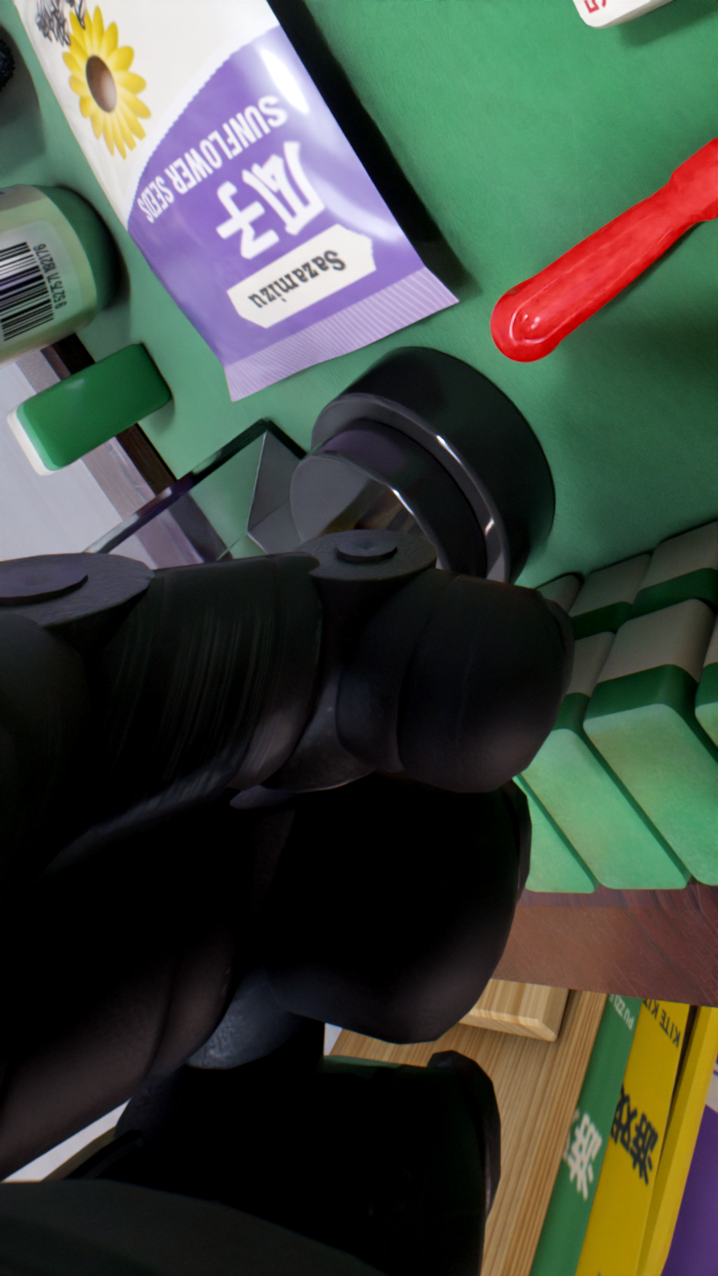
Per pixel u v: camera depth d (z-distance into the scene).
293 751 0.053
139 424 0.273
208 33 0.148
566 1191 0.354
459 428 0.155
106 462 0.268
